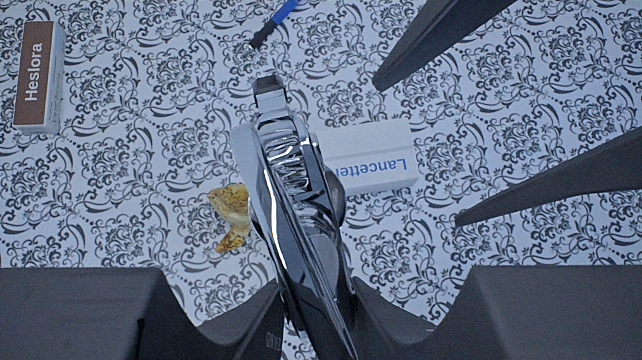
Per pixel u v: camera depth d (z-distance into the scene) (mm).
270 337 119
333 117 477
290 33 497
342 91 483
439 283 441
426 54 148
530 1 504
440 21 128
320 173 120
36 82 459
